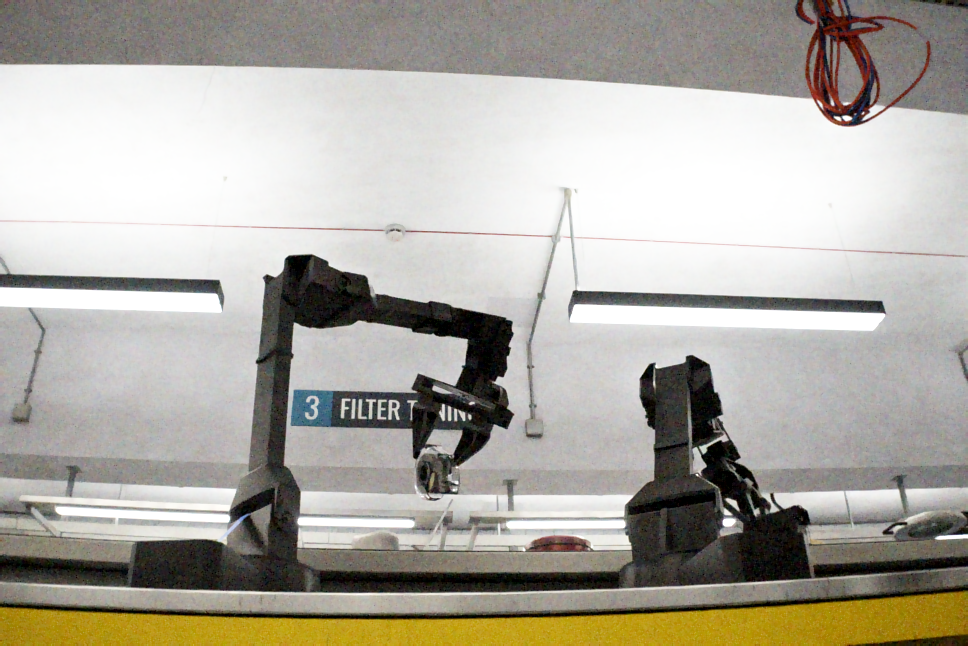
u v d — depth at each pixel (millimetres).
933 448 5011
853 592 616
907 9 2177
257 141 3675
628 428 4904
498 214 4148
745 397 5082
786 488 5126
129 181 3848
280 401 930
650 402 1153
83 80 3324
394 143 3721
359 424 4754
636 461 4799
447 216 4149
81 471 4644
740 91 2433
